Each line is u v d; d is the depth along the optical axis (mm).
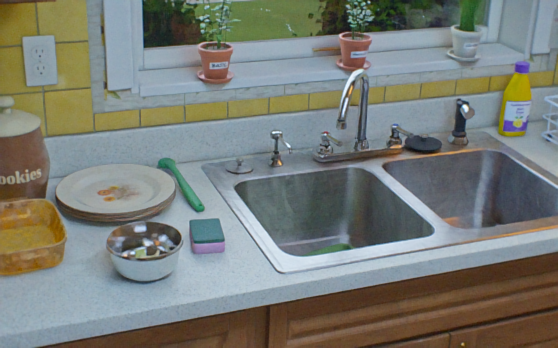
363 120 2167
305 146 2242
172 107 2074
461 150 2265
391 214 2044
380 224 2099
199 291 1592
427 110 2339
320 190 2140
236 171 2076
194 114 2102
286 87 2177
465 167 2283
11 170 1784
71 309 1523
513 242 1811
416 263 1722
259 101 2153
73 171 2033
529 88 2331
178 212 1883
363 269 1686
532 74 2438
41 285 1592
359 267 1693
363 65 2218
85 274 1633
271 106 2172
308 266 1682
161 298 1566
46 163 1847
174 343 1636
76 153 2018
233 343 1677
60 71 1939
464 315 1882
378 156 2208
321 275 1660
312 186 2128
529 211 2180
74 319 1495
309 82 2195
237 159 2092
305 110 2224
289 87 2180
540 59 2439
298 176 2103
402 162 2202
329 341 1767
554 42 2414
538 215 2147
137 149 2071
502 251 1797
